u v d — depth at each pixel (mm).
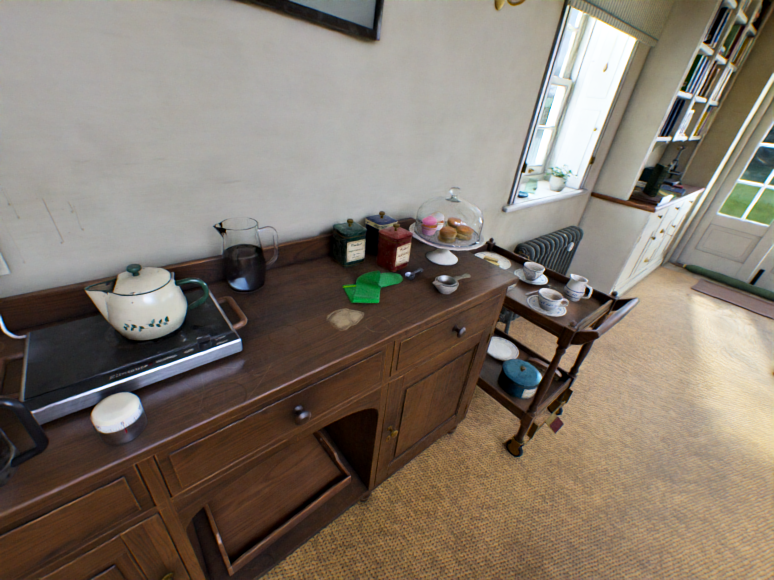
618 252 2570
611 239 2584
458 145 1412
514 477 1457
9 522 450
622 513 1370
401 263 1126
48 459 505
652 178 2520
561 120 2387
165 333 682
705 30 1948
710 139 3138
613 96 2111
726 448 1692
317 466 1285
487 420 1701
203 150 834
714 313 2877
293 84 897
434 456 1506
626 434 1708
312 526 1117
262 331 801
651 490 1465
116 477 545
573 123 2321
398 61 1062
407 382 1043
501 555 1204
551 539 1263
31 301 721
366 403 944
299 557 1143
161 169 797
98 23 633
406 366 991
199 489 679
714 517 1391
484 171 1609
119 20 648
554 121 2383
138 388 616
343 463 1312
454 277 1048
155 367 621
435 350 1064
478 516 1308
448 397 1327
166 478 611
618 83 2075
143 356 638
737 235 3382
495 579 1142
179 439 566
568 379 1620
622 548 1260
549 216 2313
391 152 1206
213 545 1047
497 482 1431
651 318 2708
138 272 652
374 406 981
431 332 986
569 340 1180
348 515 1268
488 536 1252
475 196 1654
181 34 713
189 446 606
